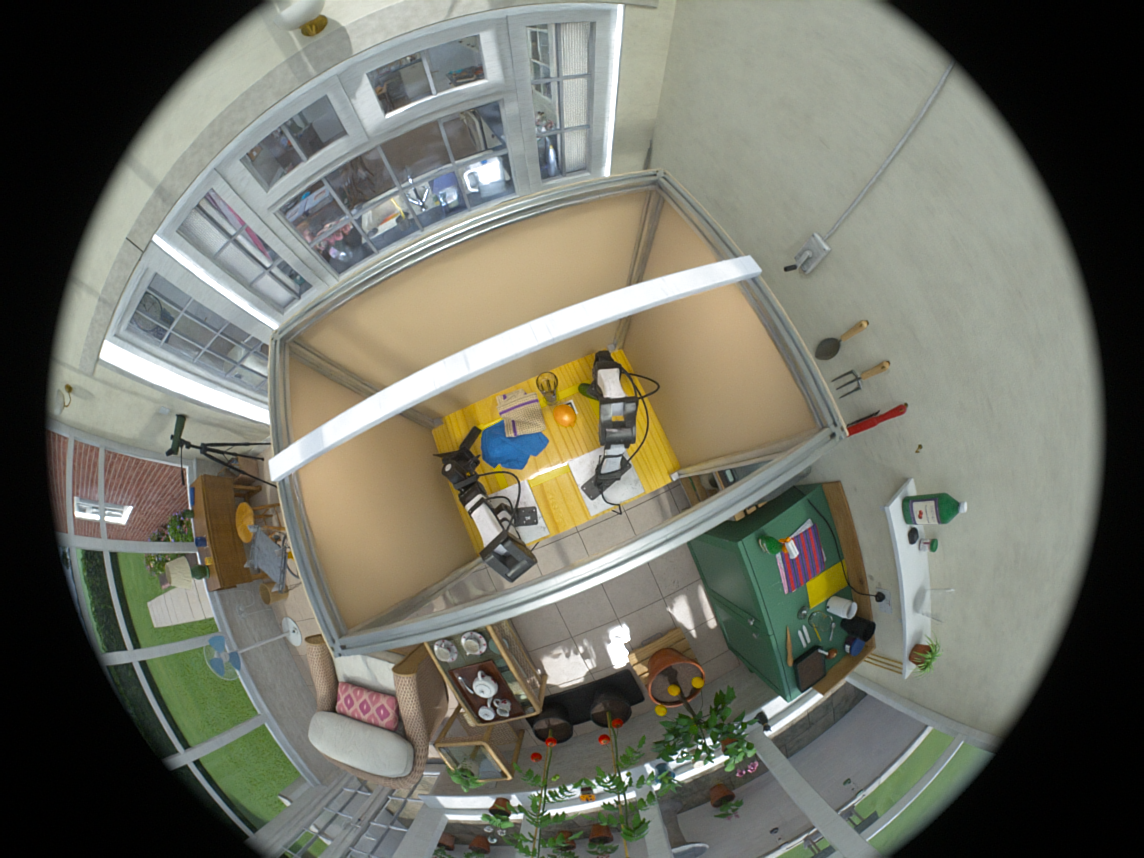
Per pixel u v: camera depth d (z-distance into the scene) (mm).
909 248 424
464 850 1036
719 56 497
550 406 1220
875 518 874
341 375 619
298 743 1008
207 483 1321
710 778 1442
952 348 410
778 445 512
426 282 547
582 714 1664
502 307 744
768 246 959
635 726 1546
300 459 347
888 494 790
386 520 643
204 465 1538
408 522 740
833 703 1537
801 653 992
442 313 660
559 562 1919
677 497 2001
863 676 923
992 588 264
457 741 1192
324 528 428
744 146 750
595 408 1217
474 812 909
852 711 1446
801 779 555
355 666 1331
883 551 839
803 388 401
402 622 336
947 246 301
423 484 931
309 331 477
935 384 504
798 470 357
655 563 1912
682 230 543
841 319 795
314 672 1174
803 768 1179
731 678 1630
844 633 995
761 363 515
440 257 505
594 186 463
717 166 937
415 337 690
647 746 1299
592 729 1633
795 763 1299
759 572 1091
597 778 889
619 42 596
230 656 901
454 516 1068
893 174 336
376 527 591
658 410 1164
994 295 214
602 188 464
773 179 743
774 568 1092
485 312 732
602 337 1159
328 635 308
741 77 515
